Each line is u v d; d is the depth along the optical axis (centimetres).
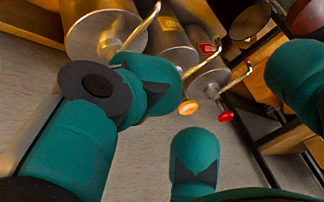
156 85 8.8
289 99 8.8
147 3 57.5
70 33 38.1
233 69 108.9
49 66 47.1
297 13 32.4
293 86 8.4
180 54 52.0
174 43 51.2
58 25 53.0
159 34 52.4
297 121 86.1
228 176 73.7
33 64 44.6
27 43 46.5
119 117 6.7
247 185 79.5
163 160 55.6
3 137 33.4
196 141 11.5
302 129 87.0
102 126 6.0
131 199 42.8
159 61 9.6
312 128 7.8
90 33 38.8
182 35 54.2
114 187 41.7
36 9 50.8
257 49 102.4
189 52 52.9
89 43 40.2
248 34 55.1
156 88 8.6
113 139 6.4
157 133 60.1
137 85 8.1
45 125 5.2
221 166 74.2
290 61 8.8
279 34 97.9
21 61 43.0
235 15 47.6
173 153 12.2
